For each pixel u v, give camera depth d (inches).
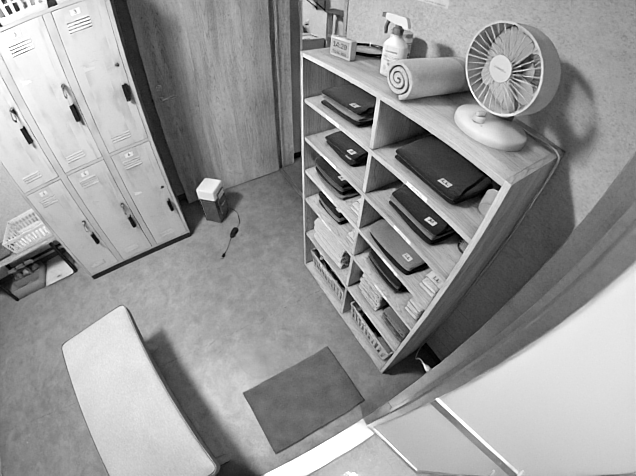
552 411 15.12
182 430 41.28
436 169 32.30
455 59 29.13
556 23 20.22
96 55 42.72
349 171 45.51
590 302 10.60
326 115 42.22
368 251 54.74
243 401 60.83
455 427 27.34
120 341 50.00
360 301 60.51
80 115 48.42
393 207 40.21
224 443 54.50
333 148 48.46
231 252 86.94
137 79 65.18
